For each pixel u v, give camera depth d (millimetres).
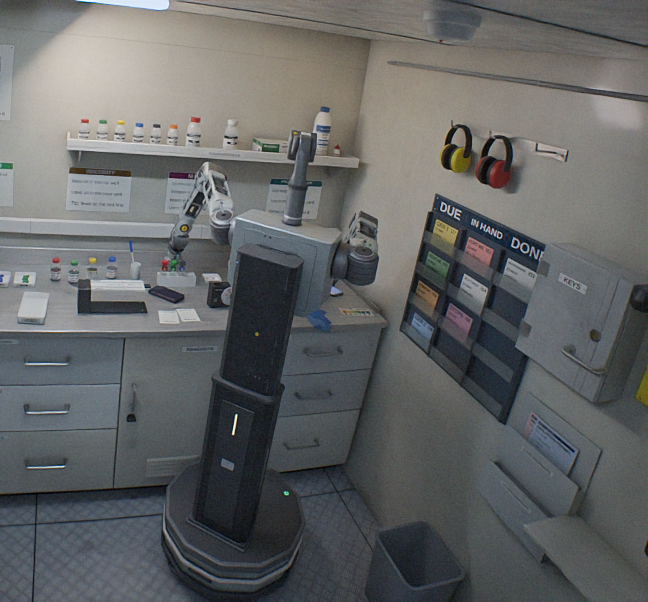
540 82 1572
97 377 2028
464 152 1846
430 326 2021
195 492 2016
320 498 2347
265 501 2005
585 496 1328
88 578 1833
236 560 1726
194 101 2449
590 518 1309
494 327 1680
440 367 1954
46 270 2392
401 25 1496
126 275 2453
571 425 1391
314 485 2426
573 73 1474
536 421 1492
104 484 2168
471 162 1884
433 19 1017
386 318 2327
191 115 2461
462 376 1800
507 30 1149
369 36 2329
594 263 1289
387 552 1757
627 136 1303
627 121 1305
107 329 1975
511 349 1623
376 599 1800
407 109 2280
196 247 2629
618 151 1326
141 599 1779
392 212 2347
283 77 2523
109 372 2035
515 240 1650
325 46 2536
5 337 1898
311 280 1651
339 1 1132
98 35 2275
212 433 1758
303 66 2534
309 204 2719
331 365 2293
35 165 2345
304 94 2570
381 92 2483
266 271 1592
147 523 2116
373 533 2165
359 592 1885
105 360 2018
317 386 2304
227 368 1708
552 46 1336
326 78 2577
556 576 1385
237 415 1695
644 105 1261
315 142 1676
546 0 686
